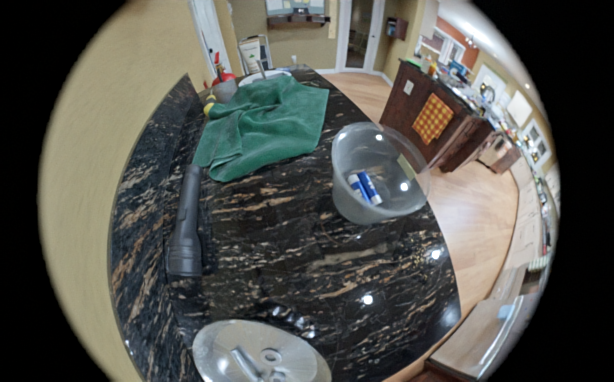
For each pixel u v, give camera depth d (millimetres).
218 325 104
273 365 99
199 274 141
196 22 270
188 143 263
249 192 204
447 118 585
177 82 257
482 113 414
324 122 261
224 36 912
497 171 1165
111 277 57
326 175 211
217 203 199
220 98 339
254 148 229
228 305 142
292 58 1923
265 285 154
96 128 54
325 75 2264
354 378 88
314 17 1218
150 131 173
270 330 121
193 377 68
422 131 860
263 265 164
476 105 415
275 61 1907
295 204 194
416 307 125
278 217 188
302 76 368
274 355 103
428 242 161
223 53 1025
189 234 150
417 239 165
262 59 1739
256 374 90
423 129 842
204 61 500
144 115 165
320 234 177
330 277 155
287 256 167
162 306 114
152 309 95
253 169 213
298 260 165
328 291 148
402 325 117
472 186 1181
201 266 151
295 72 388
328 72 2311
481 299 553
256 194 202
